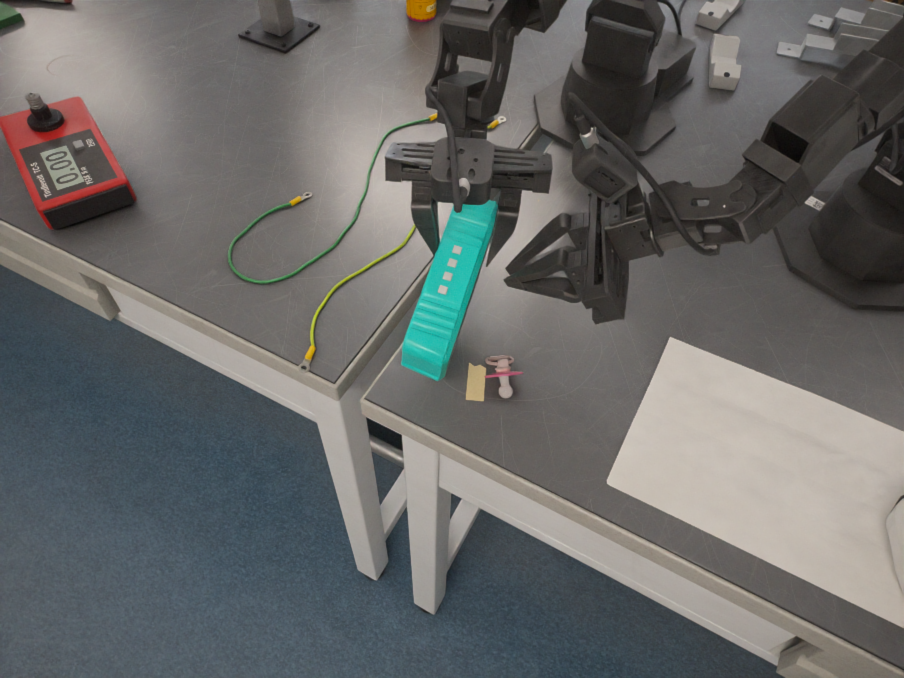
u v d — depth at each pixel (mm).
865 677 614
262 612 1363
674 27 1169
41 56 1072
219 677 1290
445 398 691
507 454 652
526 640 1339
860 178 794
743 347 739
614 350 733
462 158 498
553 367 718
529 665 1312
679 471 641
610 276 547
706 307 774
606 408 687
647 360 726
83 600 1374
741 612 680
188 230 837
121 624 1347
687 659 1325
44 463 1560
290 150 941
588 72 928
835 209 789
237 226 844
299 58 1088
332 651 1321
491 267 808
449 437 663
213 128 968
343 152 941
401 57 1097
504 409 684
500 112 1007
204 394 1682
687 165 936
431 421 674
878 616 567
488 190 497
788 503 625
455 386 700
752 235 533
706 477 638
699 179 917
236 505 1503
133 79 1040
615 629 1356
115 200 837
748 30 1165
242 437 1609
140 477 1541
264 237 833
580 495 627
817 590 579
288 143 951
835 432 672
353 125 980
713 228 857
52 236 826
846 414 684
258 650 1320
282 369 734
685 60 1027
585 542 747
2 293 1875
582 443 661
